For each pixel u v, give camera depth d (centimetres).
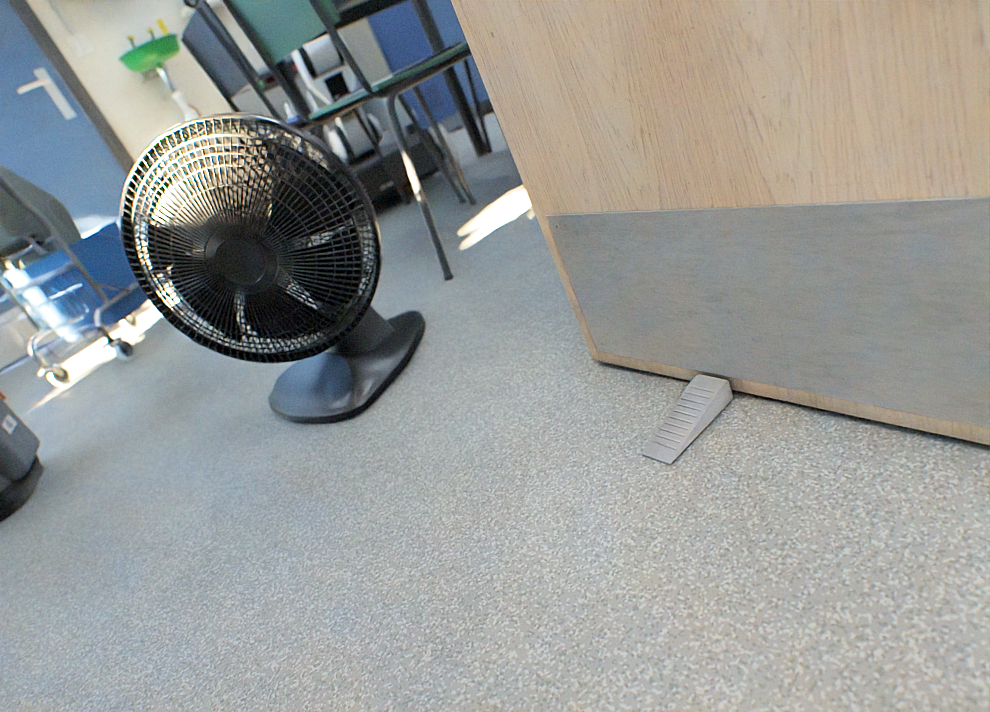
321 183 103.5
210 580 86.6
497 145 279.1
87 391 207.2
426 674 59.1
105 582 97.7
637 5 54.4
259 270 101.5
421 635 63.4
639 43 56.5
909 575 48.6
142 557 99.6
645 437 74.9
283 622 73.3
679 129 58.7
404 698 57.9
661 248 69.2
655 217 67.2
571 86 65.2
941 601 46.1
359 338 122.6
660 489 66.9
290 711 61.9
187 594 86.0
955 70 40.7
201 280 103.0
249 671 68.8
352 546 80.2
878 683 43.3
